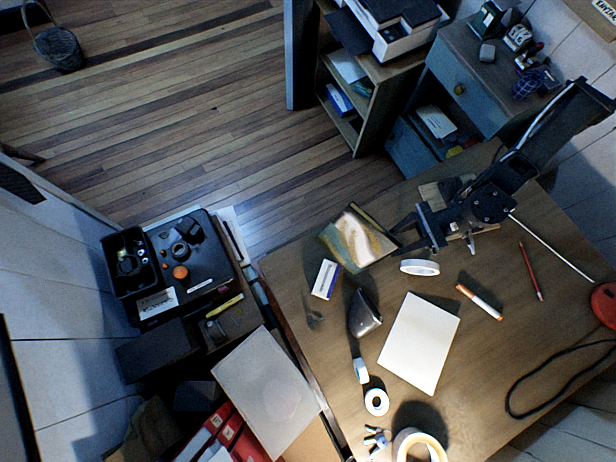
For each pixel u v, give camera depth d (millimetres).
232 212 1255
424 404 835
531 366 883
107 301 939
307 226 1755
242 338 1119
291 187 1827
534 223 1023
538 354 895
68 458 566
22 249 711
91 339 781
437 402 839
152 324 950
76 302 797
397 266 950
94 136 1851
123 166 1803
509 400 853
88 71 1991
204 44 2120
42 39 1908
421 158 1630
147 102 1948
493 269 965
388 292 922
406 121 1608
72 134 1847
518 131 1371
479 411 839
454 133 1567
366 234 704
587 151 1179
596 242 1306
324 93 1973
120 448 638
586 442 773
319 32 1612
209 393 859
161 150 1850
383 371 854
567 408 915
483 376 867
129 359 817
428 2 1280
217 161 1851
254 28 2193
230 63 2085
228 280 998
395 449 777
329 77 1942
